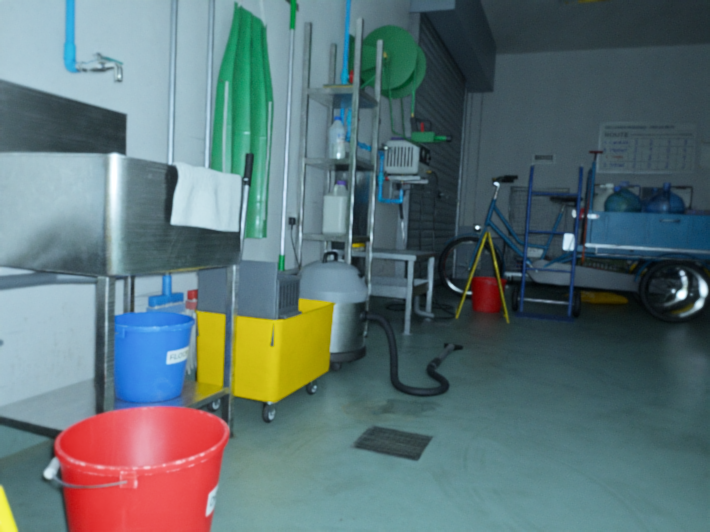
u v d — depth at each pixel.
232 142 2.153
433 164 5.488
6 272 1.379
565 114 6.974
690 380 2.540
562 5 5.356
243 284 1.684
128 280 1.693
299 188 2.838
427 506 1.273
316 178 3.062
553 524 1.223
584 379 2.460
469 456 1.565
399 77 3.282
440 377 2.263
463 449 1.612
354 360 2.377
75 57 1.438
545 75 7.028
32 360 1.467
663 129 6.603
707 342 3.512
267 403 1.721
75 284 1.580
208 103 1.977
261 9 2.278
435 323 3.696
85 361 1.635
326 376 2.295
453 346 2.870
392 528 1.173
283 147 2.678
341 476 1.401
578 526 1.220
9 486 1.265
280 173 2.669
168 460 1.097
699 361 2.949
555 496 1.354
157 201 1.219
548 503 1.317
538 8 5.652
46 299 1.493
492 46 6.565
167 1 1.845
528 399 2.125
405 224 4.621
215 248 1.439
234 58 2.104
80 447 0.997
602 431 1.820
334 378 2.272
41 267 1.178
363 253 3.322
